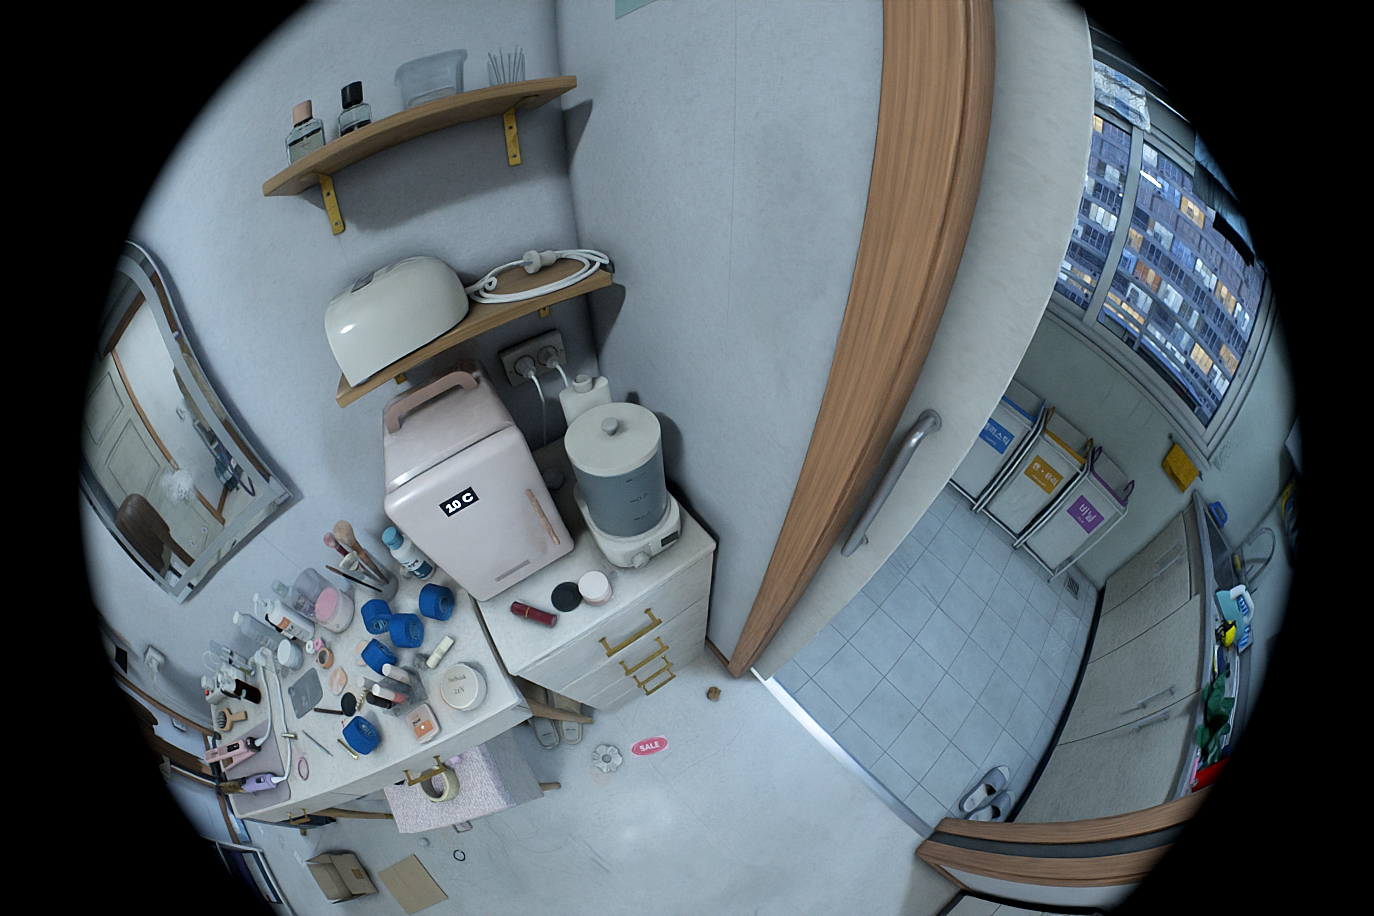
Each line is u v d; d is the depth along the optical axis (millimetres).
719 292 353
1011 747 803
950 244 166
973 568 1350
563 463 705
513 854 674
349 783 302
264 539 397
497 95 222
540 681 522
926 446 305
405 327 309
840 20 93
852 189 186
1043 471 1146
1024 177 117
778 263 275
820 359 296
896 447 336
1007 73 68
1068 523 1101
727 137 229
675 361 493
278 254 223
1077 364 983
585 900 587
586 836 760
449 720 428
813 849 716
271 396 322
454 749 463
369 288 277
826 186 199
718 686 1122
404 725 405
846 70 124
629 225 409
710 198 287
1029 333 178
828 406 301
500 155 366
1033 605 1184
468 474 360
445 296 334
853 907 524
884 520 394
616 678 758
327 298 325
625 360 627
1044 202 116
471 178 365
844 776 881
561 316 625
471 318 375
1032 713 868
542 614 489
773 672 996
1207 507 448
